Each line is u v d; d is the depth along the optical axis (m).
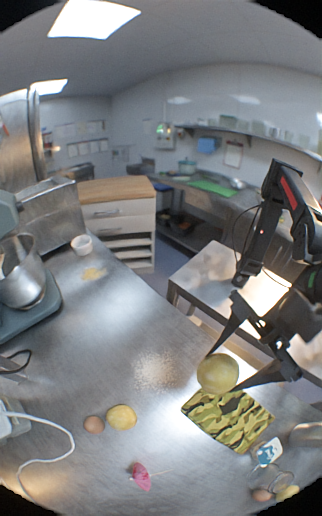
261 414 0.181
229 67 0.736
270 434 0.132
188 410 0.226
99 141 2.792
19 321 0.323
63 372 0.276
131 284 0.504
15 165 0.537
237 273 0.523
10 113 0.322
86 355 0.321
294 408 0.163
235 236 1.231
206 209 1.385
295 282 0.160
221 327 1.264
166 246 2.137
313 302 0.119
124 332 0.380
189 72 1.072
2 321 0.306
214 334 0.983
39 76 0.618
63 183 0.516
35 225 0.490
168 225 2.072
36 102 0.387
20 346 0.296
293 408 0.165
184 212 2.446
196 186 1.410
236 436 0.155
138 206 1.175
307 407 0.145
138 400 0.249
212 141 1.452
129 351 0.341
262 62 0.429
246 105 0.997
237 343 1.132
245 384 0.138
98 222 1.199
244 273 0.474
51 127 1.896
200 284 0.552
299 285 0.149
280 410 0.176
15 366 0.222
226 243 1.334
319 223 0.135
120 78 1.377
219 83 0.986
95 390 0.257
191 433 0.184
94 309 0.426
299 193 0.184
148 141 2.312
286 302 0.102
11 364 0.212
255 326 0.173
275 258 0.981
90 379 0.276
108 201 1.101
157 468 0.113
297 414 0.144
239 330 0.430
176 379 0.290
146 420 0.213
